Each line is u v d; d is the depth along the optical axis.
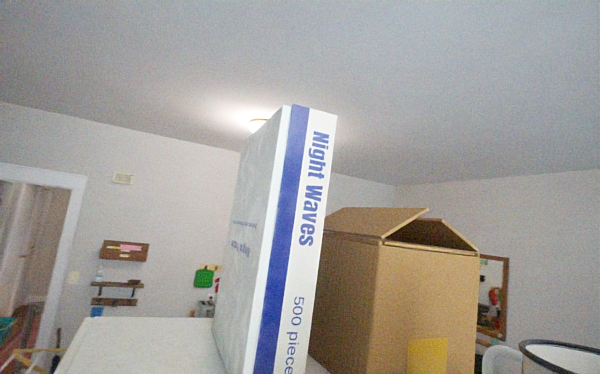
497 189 3.320
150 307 3.339
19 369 3.381
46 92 2.522
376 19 1.166
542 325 2.744
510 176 3.222
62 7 1.353
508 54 1.267
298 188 0.276
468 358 0.335
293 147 0.278
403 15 1.127
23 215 4.958
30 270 5.848
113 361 0.291
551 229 2.814
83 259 3.135
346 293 0.326
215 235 3.653
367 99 1.859
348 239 0.339
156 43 1.545
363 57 1.426
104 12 1.348
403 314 0.301
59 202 6.135
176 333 0.378
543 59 1.269
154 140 3.467
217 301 0.395
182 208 3.532
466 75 1.461
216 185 3.697
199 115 2.587
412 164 3.269
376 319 0.288
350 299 0.318
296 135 0.279
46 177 3.048
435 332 0.317
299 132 0.281
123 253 3.188
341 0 1.094
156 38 1.500
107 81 2.119
